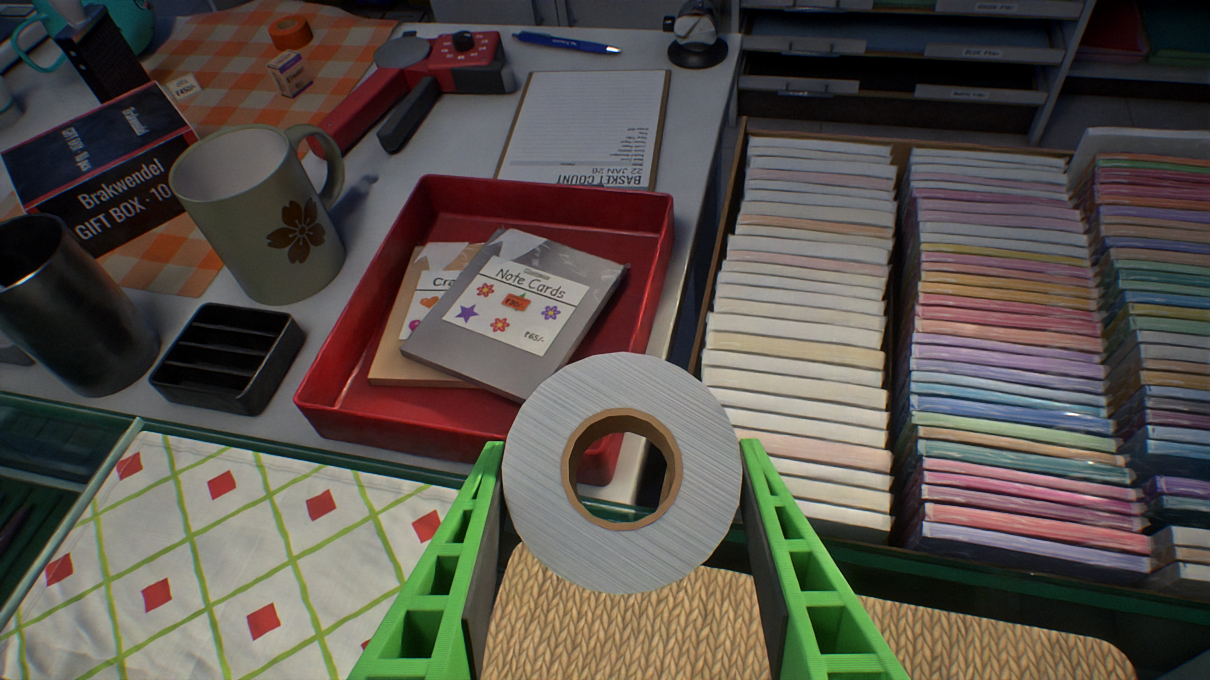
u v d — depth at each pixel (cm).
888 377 57.4
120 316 59.4
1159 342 51.2
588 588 14.7
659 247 58.9
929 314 54.6
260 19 98.4
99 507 51.4
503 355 56.7
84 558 49.0
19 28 85.7
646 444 54.7
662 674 41.0
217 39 96.9
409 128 78.4
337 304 65.4
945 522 45.0
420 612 12.0
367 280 60.4
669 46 84.6
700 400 15.7
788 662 11.9
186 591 46.9
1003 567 45.7
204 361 62.0
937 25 188.5
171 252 71.7
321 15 97.5
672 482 16.2
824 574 12.6
